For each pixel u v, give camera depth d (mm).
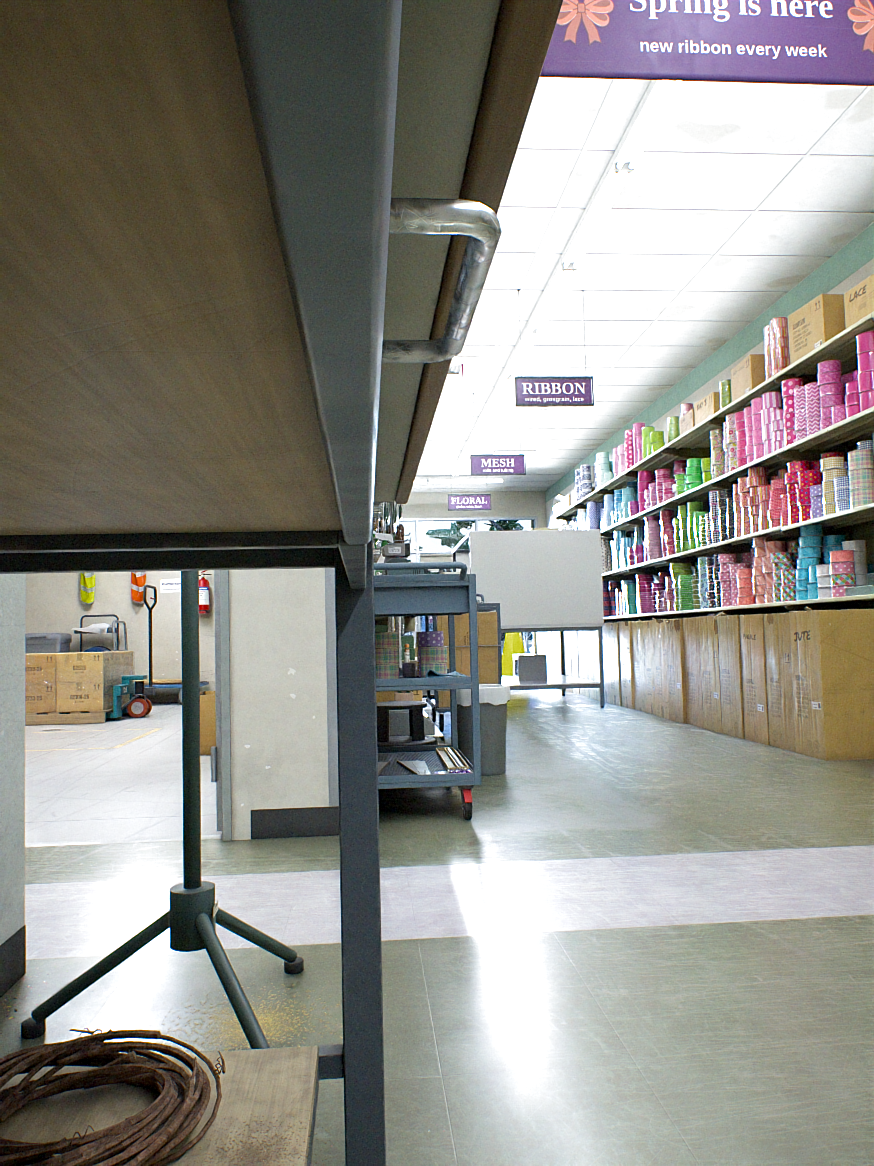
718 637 5629
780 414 5517
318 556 1111
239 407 270
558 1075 1325
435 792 3745
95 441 310
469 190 357
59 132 123
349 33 90
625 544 8823
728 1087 1278
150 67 109
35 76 111
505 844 2788
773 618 4883
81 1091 967
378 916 1080
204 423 288
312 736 2985
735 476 6401
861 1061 1344
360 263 145
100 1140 778
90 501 440
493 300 6549
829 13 2845
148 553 1094
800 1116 1197
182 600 1565
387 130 111
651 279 6230
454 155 337
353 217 129
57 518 496
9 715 1740
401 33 268
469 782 3155
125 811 3493
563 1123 1195
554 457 12468
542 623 7660
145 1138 788
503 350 7711
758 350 7029
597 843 2771
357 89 99
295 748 2978
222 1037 1480
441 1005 1586
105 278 172
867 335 4544
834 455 5211
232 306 188
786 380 5389
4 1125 903
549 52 2760
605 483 9470
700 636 5934
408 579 3180
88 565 1088
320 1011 1573
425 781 3141
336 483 354
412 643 5817
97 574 9866
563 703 8288
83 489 405
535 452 12067
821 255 5900
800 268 6103
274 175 119
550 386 6320
